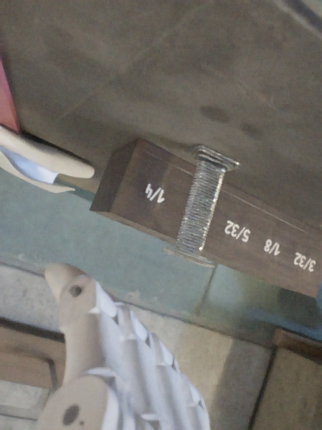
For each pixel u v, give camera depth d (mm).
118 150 224
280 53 90
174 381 121
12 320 540
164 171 199
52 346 538
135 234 609
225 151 169
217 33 92
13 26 127
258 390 721
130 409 78
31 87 181
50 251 557
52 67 148
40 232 551
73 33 117
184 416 111
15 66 162
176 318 647
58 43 127
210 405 679
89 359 81
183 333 652
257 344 719
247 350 707
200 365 668
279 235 232
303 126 121
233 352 695
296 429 627
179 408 111
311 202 195
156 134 180
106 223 589
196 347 663
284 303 739
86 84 152
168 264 635
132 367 101
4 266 534
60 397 73
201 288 668
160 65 116
